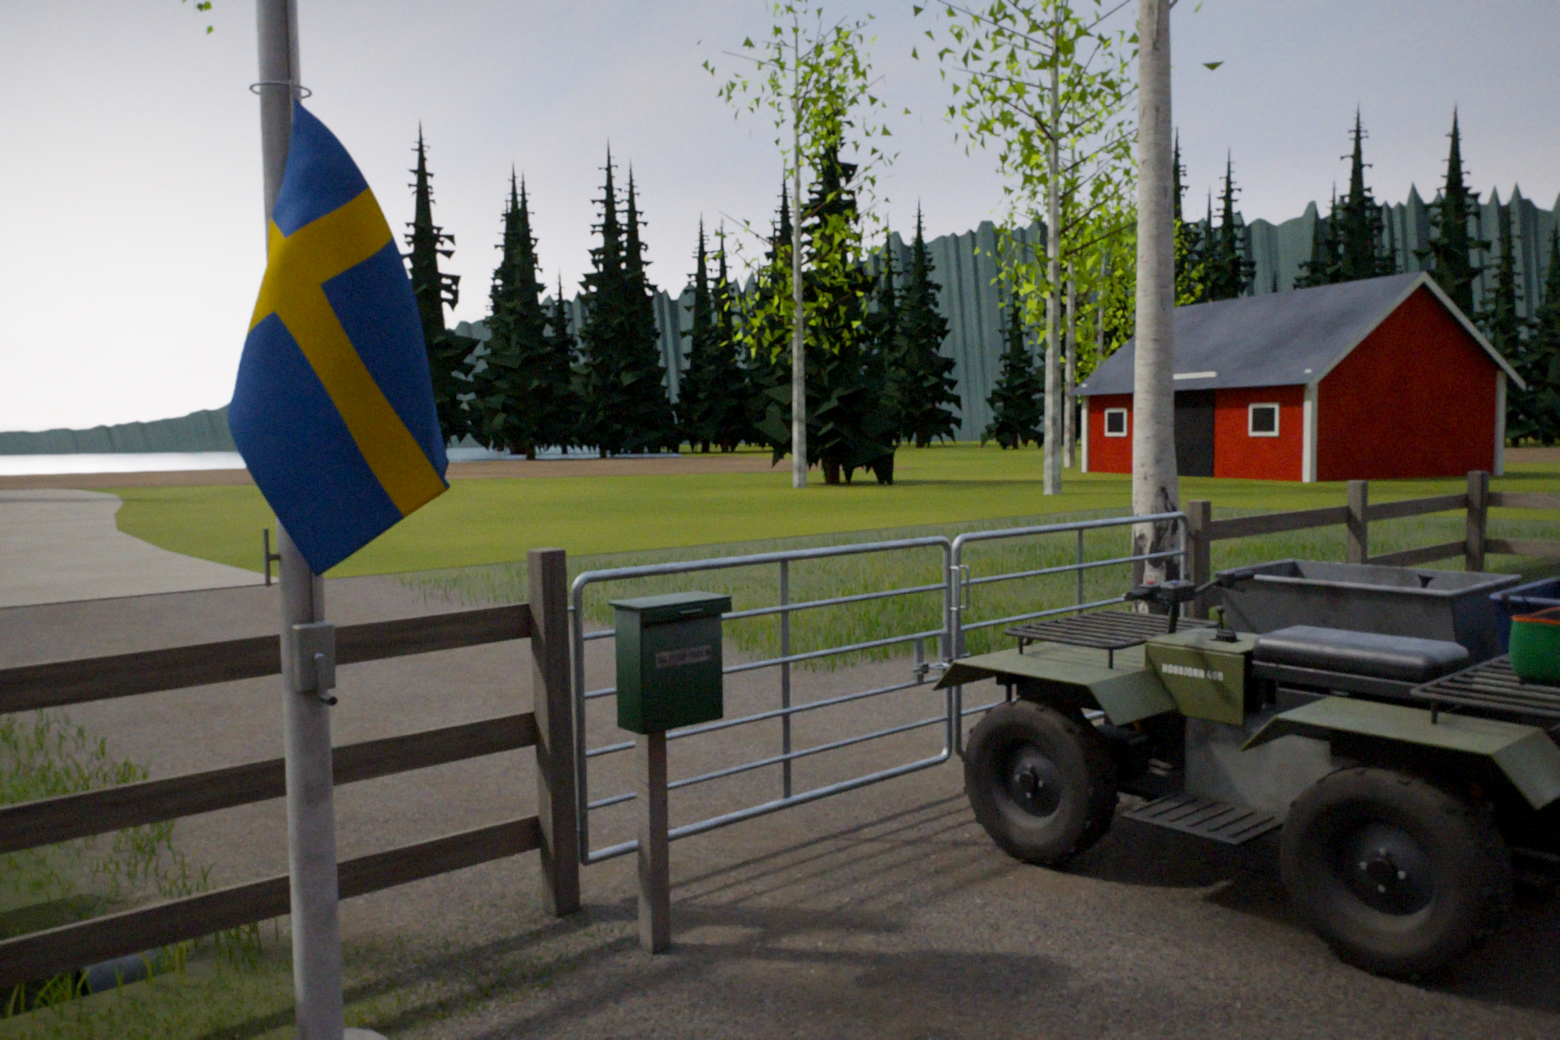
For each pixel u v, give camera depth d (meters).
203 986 3.530
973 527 19.172
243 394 2.761
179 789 3.330
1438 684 3.664
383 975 3.611
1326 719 3.624
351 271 2.852
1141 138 9.492
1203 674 4.271
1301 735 4.087
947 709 5.366
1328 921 3.601
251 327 2.766
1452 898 3.342
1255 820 4.039
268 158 2.849
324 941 2.989
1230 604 6.356
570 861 4.056
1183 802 4.216
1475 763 3.620
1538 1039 3.149
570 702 4.030
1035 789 4.463
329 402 2.808
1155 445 9.566
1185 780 4.418
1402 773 3.490
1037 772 4.452
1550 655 3.562
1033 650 4.810
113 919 3.237
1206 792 4.351
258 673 3.455
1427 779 3.454
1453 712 3.832
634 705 3.527
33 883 4.374
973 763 4.603
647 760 3.697
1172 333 9.565
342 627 3.608
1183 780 4.678
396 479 2.938
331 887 3.002
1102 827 4.330
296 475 2.778
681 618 3.545
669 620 3.546
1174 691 4.360
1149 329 9.525
